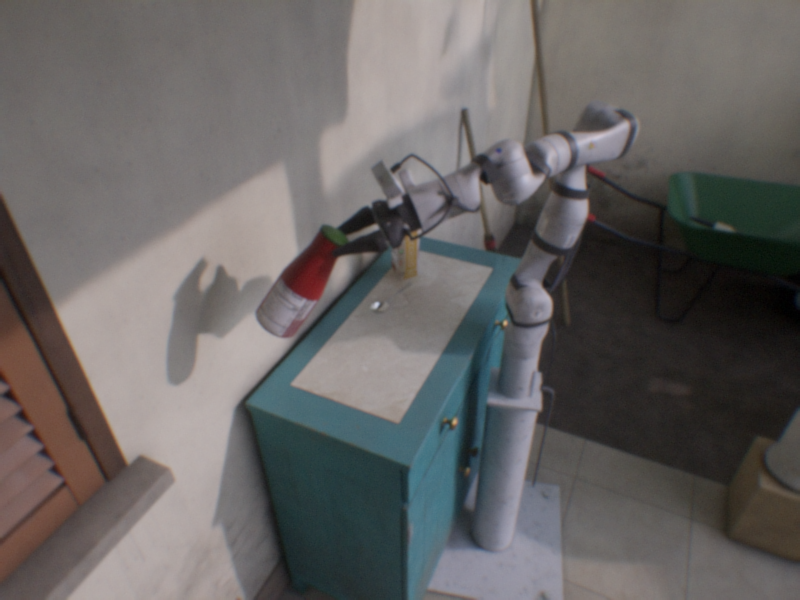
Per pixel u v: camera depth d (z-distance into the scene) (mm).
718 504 2030
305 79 1230
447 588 1787
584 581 1813
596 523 1975
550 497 2045
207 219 1061
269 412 1261
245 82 1062
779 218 2839
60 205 786
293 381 1334
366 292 1619
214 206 1069
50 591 852
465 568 1838
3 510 851
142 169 897
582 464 2172
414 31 1655
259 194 1184
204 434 1219
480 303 1573
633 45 2838
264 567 1639
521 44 2754
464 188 916
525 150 984
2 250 731
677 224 2595
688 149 2989
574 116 3147
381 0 1440
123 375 969
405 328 1486
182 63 917
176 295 1037
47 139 747
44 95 729
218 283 1136
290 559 1688
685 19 2687
